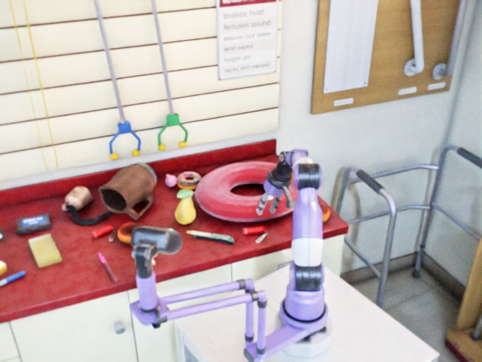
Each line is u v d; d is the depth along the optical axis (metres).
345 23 1.996
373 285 2.755
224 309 1.465
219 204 1.740
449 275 2.690
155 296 0.998
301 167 1.238
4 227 1.744
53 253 1.599
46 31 1.626
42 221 1.740
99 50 1.721
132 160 1.967
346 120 2.251
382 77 2.190
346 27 2.005
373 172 2.455
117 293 1.519
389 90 2.237
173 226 1.742
